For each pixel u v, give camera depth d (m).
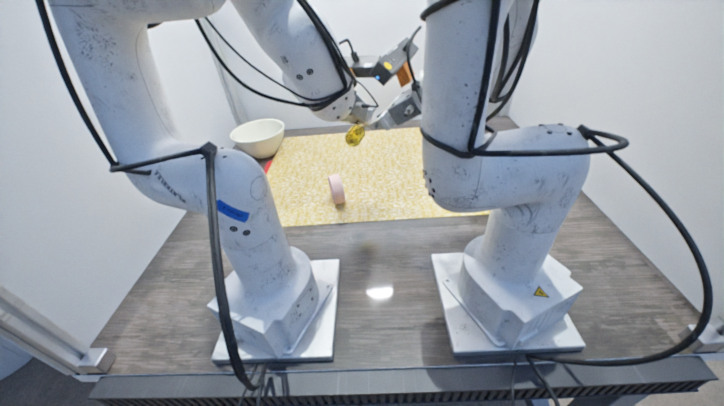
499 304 0.371
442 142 0.248
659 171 0.479
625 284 0.475
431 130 0.255
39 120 0.416
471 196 0.271
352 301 0.495
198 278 0.562
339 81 0.391
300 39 0.323
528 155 0.214
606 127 0.586
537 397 0.399
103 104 0.293
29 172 0.400
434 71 0.226
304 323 0.439
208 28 0.848
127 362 0.443
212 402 0.417
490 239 0.379
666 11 0.448
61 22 0.255
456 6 0.188
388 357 0.419
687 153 0.433
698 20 0.404
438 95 0.230
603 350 0.400
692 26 0.412
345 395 0.390
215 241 0.236
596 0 0.586
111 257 0.519
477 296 0.409
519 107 0.932
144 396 0.406
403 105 0.478
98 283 0.491
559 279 0.392
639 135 0.512
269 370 0.418
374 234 0.616
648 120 0.493
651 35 0.476
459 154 0.235
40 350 0.389
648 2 0.476
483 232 0.594
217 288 0.234
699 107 0.412
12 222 0.377
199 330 0.476
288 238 0.628
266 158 0.919
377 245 0.591
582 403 0.620
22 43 0.399
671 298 0.449
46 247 0.415
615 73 0.554
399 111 0.489
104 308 0.498
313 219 0.668
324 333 0.439
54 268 0.424
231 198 0.302
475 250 0.443
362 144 0.935
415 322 0.456
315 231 0.638
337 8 0.842
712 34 0.388
